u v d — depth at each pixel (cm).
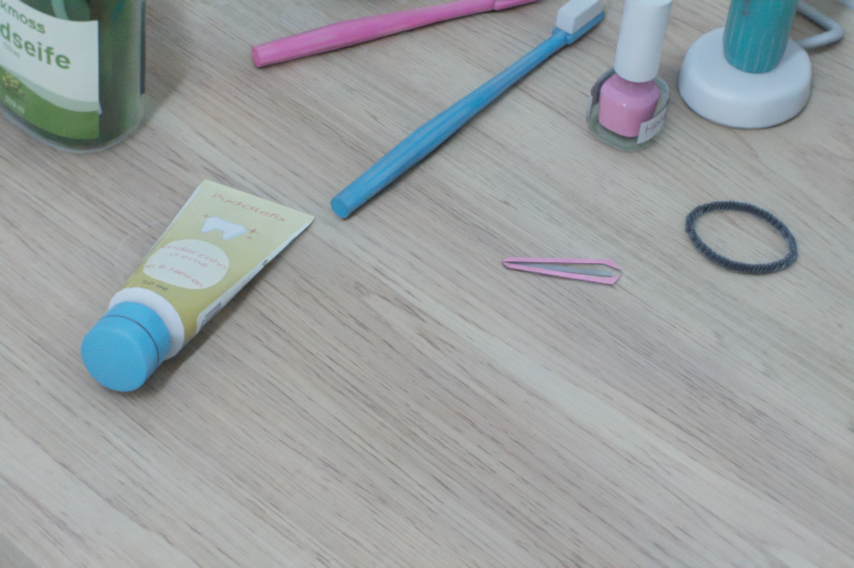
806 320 85.1
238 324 81.9
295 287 83.7
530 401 80.3
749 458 79.3
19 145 88.3
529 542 75.3
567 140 91.9
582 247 87.0
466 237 86.7
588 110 91.6
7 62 86.6
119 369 77.2
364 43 95.6
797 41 97.1
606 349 82.8
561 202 88.9
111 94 86.4
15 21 84.6
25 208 85.5
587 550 75.3
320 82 93.2
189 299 79.2
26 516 74.0
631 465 78.4
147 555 73.2
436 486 76.8
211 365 80.1
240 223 85.0
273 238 84.7
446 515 75.9
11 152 87.9
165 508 74.8
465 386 80.6
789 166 92.1
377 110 92.2
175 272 80.1
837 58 98.2
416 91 93.4
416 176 89.2
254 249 83.6
